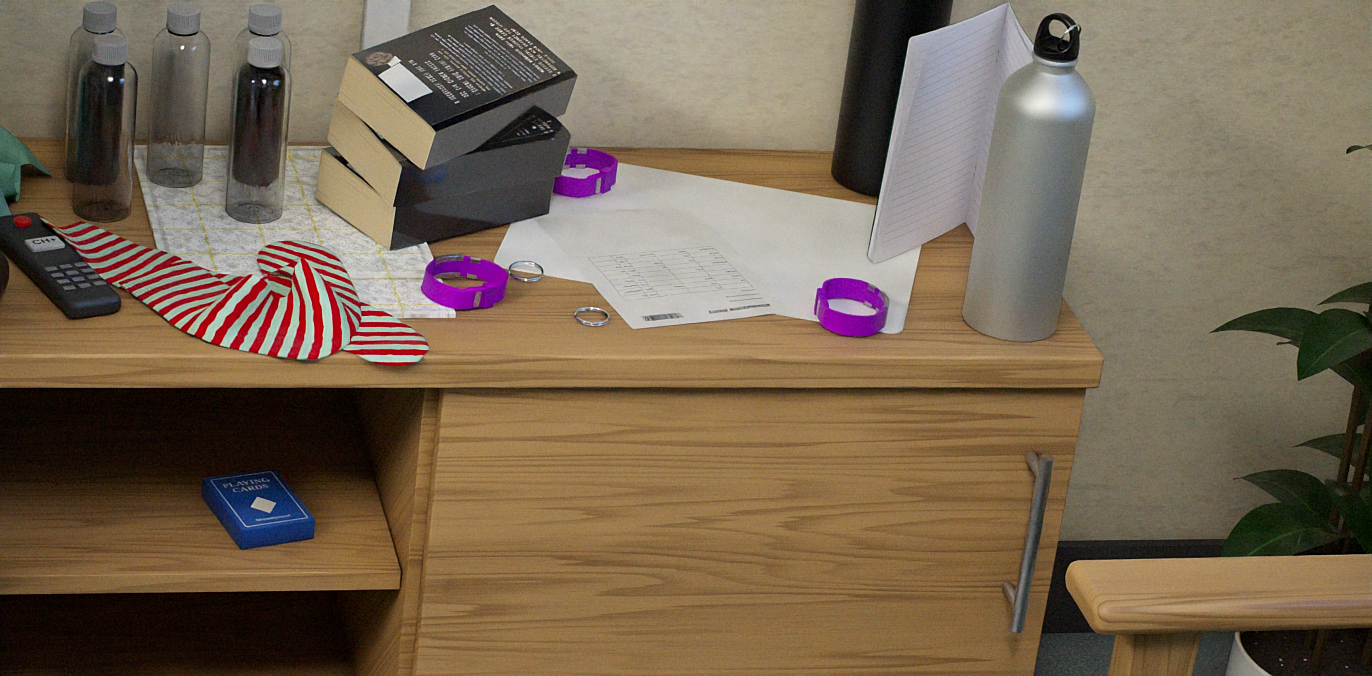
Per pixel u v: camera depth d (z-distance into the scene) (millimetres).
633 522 3062
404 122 3039
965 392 3073
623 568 3080
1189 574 2595
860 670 3181
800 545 3108
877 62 3255
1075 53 2994
